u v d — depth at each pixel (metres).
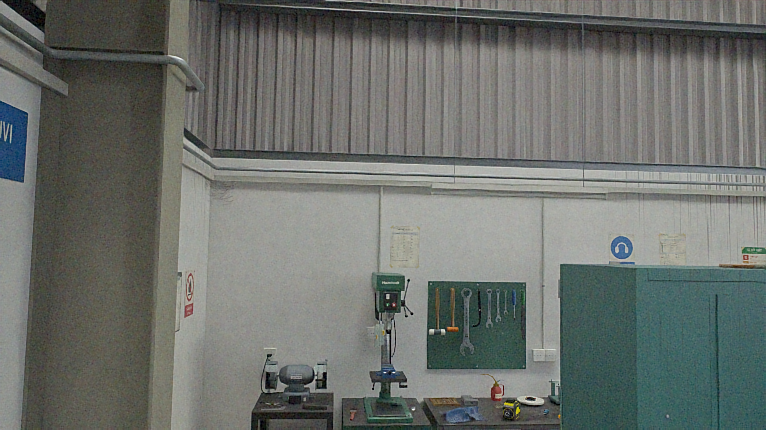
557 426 3.334
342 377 3.779
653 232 4.035
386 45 4.122
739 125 4.297
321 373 3.509
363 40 4.096
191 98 3.771
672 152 4.236
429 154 4.078
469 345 3.793
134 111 1.711
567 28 4.207
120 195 1.691
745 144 4.291
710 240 4.068
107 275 1.673
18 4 1.571
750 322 1.324
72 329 1.654
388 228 3.872
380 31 4.102
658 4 4.305
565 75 4.220
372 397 3.678
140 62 1.583
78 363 1.649
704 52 4.312
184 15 1.801
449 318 3.851
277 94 4.007
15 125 1.465
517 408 3.367
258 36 4.029
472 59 4.164
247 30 4.018
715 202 4.091
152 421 1.576
